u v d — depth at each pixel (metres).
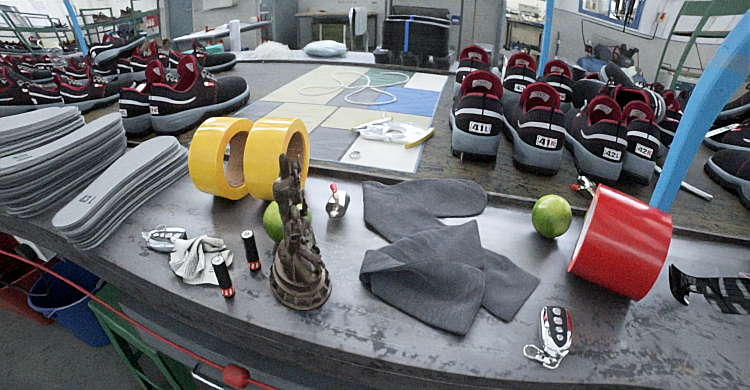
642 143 0.486
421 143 0.660
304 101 0.868
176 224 0.429
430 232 0.416
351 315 0.324
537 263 0.386
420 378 0.286
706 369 0.240
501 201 0.494
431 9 4.434
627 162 0.520
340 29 4.627
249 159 0.414
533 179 0.559
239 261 0.379
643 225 0.279
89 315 0.864
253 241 0.347
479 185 0.505
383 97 0.907
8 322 0.992
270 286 0.347
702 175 0.630
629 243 0.282
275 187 0.288
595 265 0.308
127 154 0.498
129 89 0.627
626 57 3.740
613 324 0.296
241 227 0.431
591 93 0.733
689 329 0.276
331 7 5.018
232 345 0.420
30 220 0.410
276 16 4.521
